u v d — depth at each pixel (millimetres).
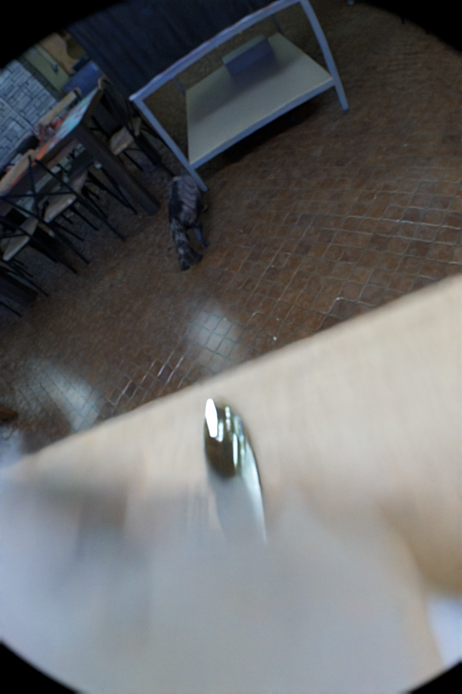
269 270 1520
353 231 1371
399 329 165
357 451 150
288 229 1575
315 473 155
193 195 1713
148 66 1452
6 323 3061
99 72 3321
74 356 2077
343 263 1325
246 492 165
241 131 1813
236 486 168
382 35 2032
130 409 1589
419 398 146
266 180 1850
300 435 167
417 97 1543
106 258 2461
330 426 161
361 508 139
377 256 1256
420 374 150
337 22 2511
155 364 1638
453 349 147
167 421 217
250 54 2233
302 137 1872
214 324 1549
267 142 2040
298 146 1849
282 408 179
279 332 1337
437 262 1118
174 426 212
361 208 1402
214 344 1492
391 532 129
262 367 197
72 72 3350
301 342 1263
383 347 165
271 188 1792
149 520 72
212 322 1562
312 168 1692
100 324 2081
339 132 1720
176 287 1831
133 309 1956
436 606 99
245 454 173
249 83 2096
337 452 154
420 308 163
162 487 101
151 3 1186
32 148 2170
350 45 2159
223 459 182
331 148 1691
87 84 3402
